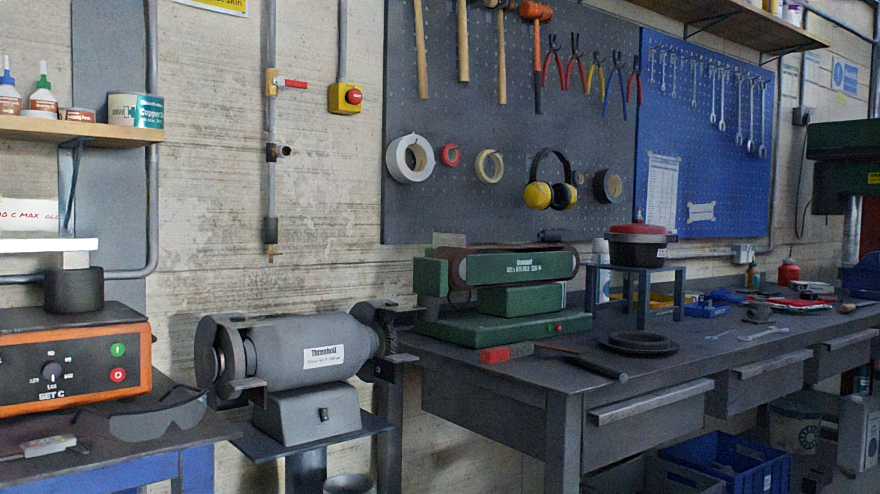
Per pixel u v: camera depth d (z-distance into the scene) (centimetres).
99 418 96.2
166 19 133.6
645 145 242.8
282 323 126.9
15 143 118.3
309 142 156.2
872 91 396.7
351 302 166.9
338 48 159.7
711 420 294.6
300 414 126.3
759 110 300.1
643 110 240.5
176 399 106.3
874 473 260.1
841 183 310.6
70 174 123.4
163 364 137.7
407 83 170.8
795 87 327.8
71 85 123.4
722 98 273.0
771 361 170.5
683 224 263.6
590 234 224.8
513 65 195.6
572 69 213.2
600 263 213.5
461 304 190.2
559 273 174.4
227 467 148.3
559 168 212.1
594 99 221.5
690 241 272.6
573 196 195.2
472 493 199.5
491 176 192.6
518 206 204.3
